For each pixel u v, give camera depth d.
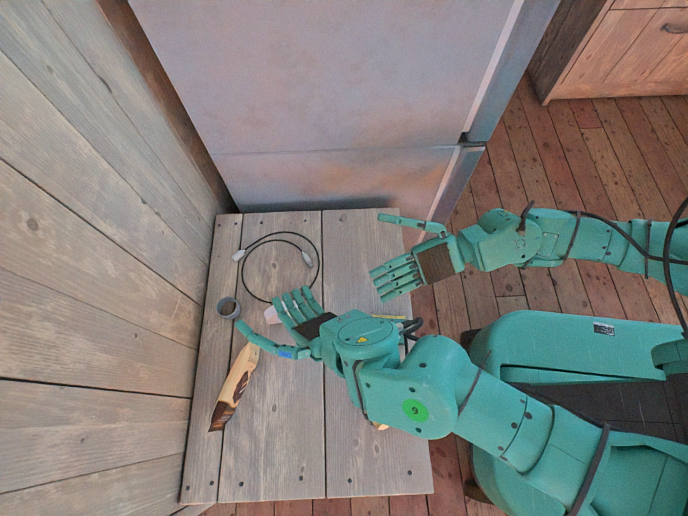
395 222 0.629
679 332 0.918
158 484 0.571
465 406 0.360
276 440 0.664
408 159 0.765
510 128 1.709
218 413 0.618
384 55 0.540
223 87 0.582
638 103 1.768
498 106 0.638
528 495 0.775
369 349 0.408
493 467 0.810
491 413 0.361
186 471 0.645
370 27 0.500
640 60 1.546
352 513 1.079
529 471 0.348
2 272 0.324
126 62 0.530
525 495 0.775
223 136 0.682
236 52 0.527
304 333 0.555
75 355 0.407
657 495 0.313
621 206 1.520
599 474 0.323
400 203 0.925
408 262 0.664
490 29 0.510
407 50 0.534
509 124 1.720
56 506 0.372
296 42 0.516
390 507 1.084
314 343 0.525
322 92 0.598
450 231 1.478
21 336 0.340
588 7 1.410
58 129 0.395
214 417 0.613
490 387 0.379
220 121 0.648
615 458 0.333
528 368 0.889
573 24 1.502
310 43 0.519
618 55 1.520
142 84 0.572
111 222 0.481
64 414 0.387
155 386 0.574
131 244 0.524
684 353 0.551
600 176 1.586
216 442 0.664
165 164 0.637
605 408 0.669
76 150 0.421
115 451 0.469
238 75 0.562
